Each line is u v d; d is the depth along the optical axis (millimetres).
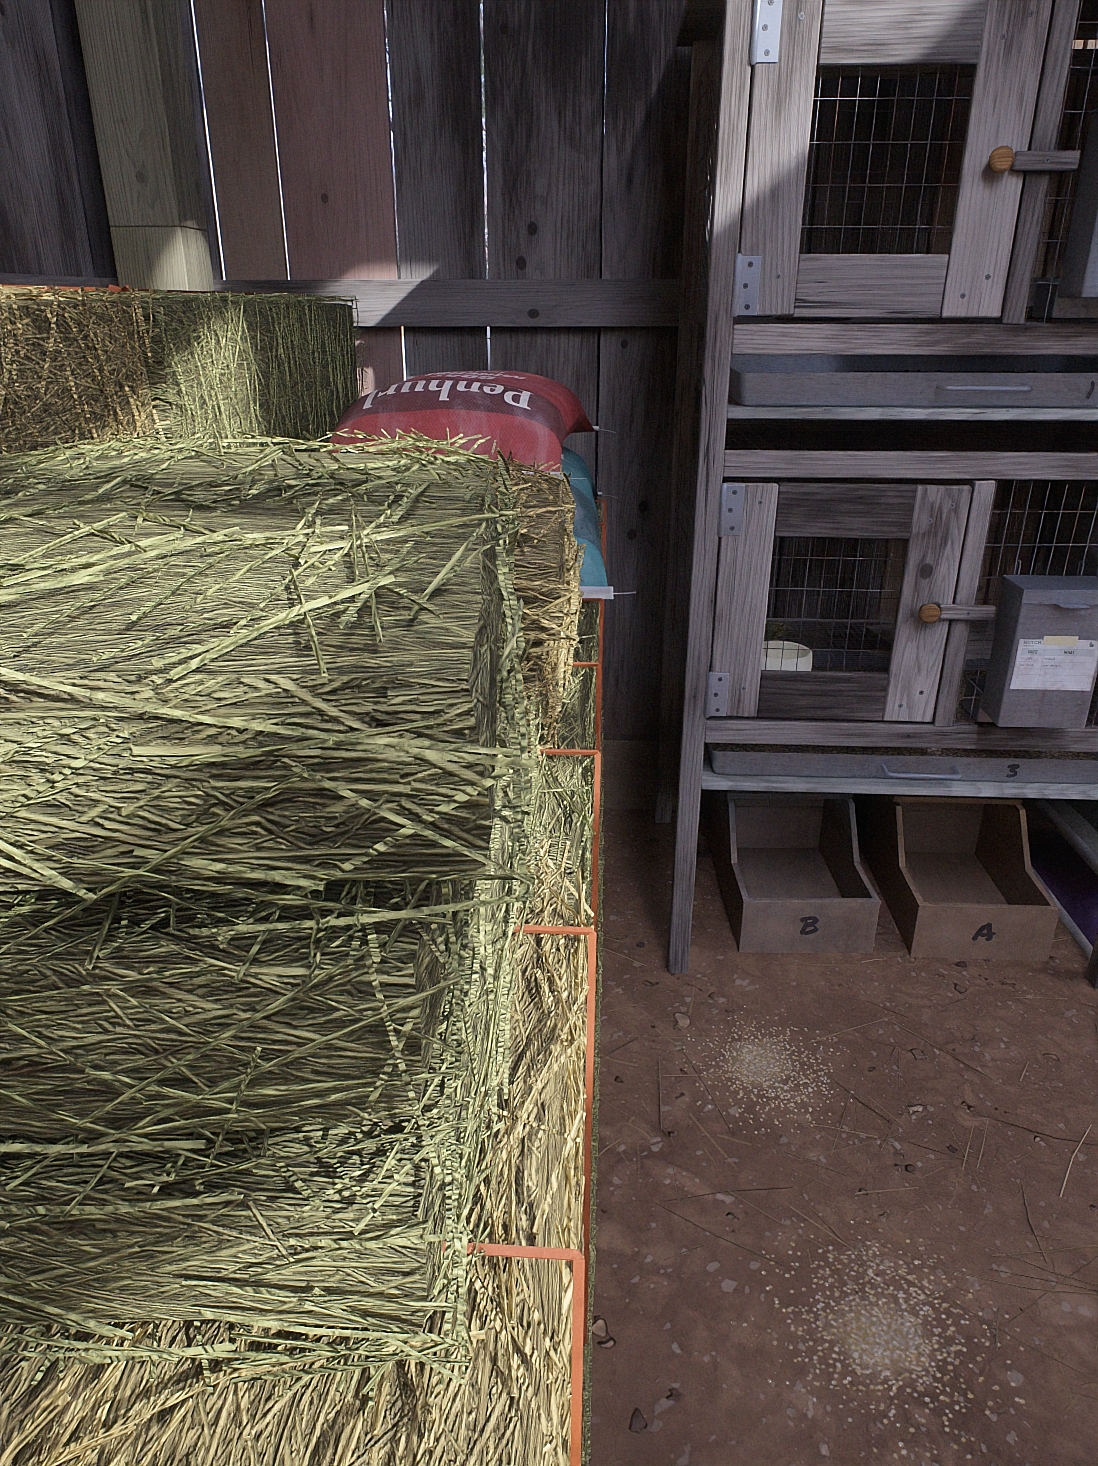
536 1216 430
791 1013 1766
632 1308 1248
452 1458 337
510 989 500
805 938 1917
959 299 1394
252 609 306
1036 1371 1174
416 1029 304
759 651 1615
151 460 556
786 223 1370
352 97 1942
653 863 2239
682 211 1986
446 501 489
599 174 1968
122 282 1935
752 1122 1531
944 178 1935
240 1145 348
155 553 345
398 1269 334
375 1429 336
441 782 279
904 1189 1415
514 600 317
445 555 393
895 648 1599
